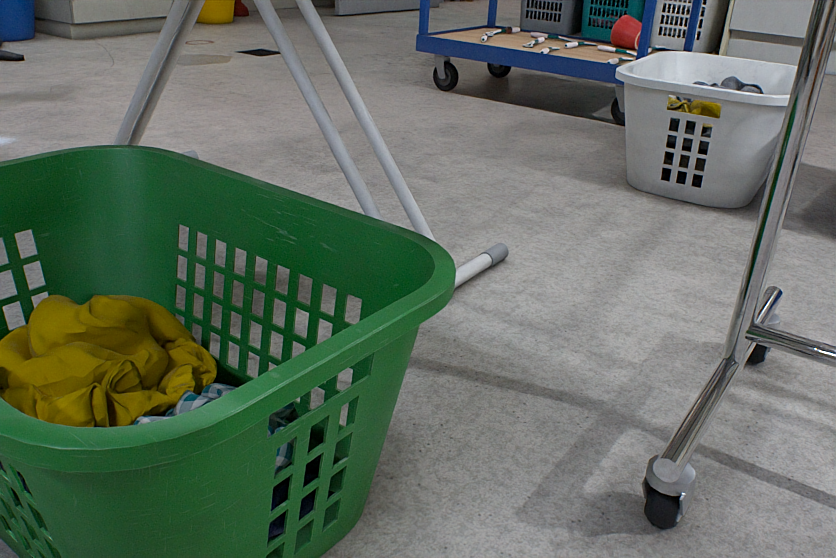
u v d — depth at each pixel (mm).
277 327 816
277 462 639
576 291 1199
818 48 675
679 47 3865
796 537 724
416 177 1693
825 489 791
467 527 715
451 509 736
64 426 413
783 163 724
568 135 2119
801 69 690
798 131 708
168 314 828
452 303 1138
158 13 3454
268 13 1075
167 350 836
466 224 1443
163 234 909
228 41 3354
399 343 604
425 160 1818
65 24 3181
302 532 692
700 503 762
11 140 1793
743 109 1479
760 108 1469
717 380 779
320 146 1881
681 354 1035
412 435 840
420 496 750
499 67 2848
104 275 923
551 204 1575
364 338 520
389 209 1495
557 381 956
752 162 1545
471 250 1328
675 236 1445
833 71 3452
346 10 4446
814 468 822
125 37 3317
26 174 836
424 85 2664
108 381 709
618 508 749
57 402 687
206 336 895
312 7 1143
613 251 1359
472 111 2329
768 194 744
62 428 411
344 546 685
